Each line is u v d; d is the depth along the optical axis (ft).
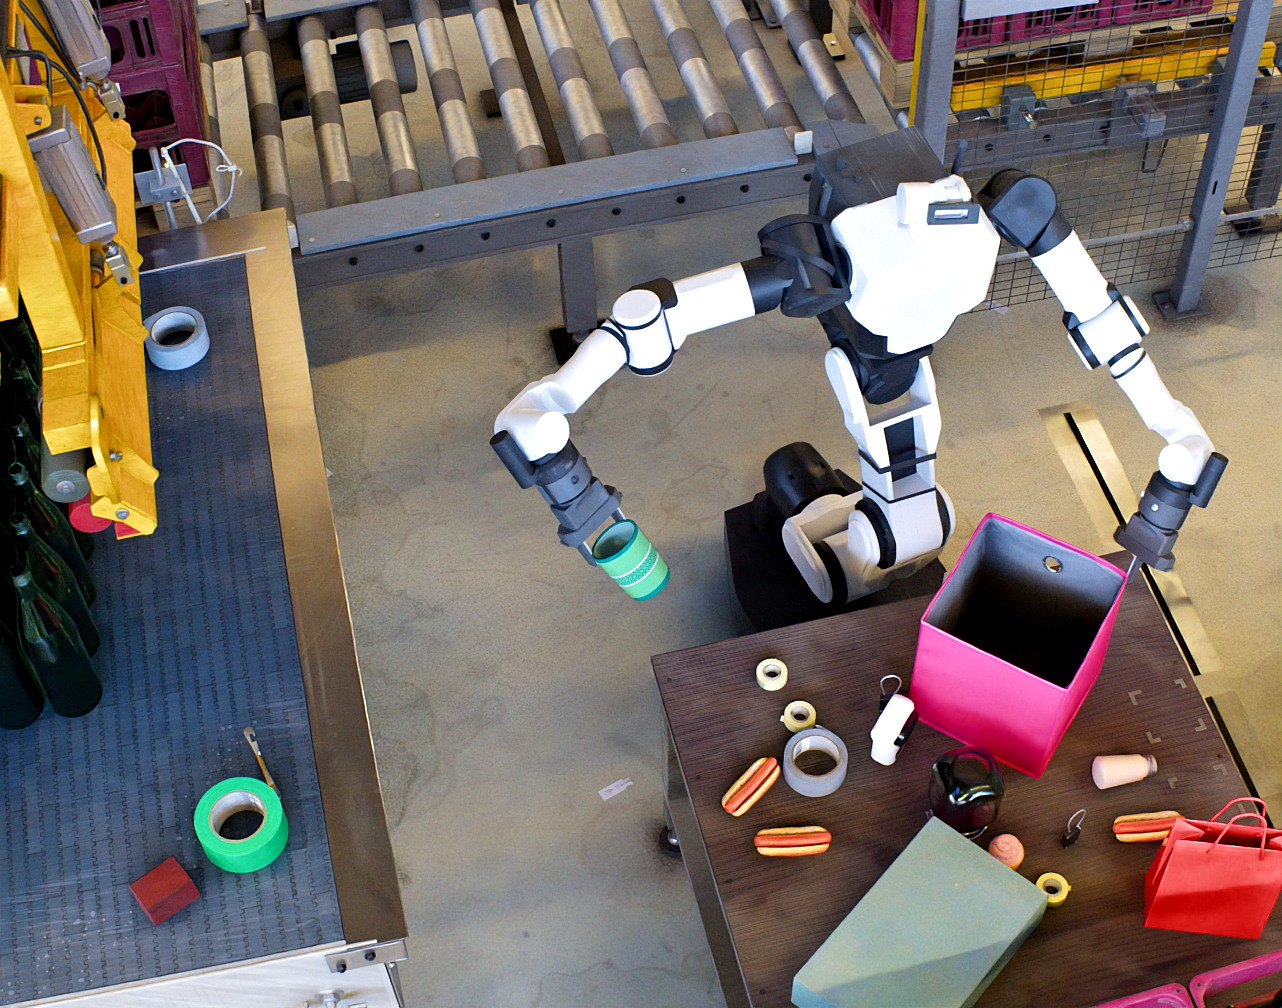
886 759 10.173
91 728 8.596
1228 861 9.051
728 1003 10.862
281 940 7.873
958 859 9.508
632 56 15.221
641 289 9.694
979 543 10.356
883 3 14.255
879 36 14.569
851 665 10.712
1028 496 14.200
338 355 15.368
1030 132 14.579
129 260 8.752
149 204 13.593
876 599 12.930
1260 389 14.862
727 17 15.601
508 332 15.477
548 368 15.199
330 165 14.449
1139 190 16.465
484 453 14.629
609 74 17.696
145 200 10.725
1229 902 9.293
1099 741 10.320
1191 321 15.378
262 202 14.273
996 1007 9.306
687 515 14.173
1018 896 9.354
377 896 8.007
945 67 12.716
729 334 15.392
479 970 11.796
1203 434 10.205
